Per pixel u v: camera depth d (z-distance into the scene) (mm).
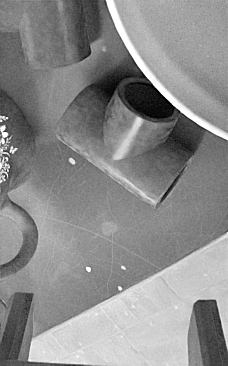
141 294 1725
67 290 564
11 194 561
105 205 508
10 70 515
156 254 496
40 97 507
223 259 1539
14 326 243
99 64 468
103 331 1855
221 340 229
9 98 521
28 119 522
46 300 584
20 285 596
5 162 496
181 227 475
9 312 253
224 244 1524
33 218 556
